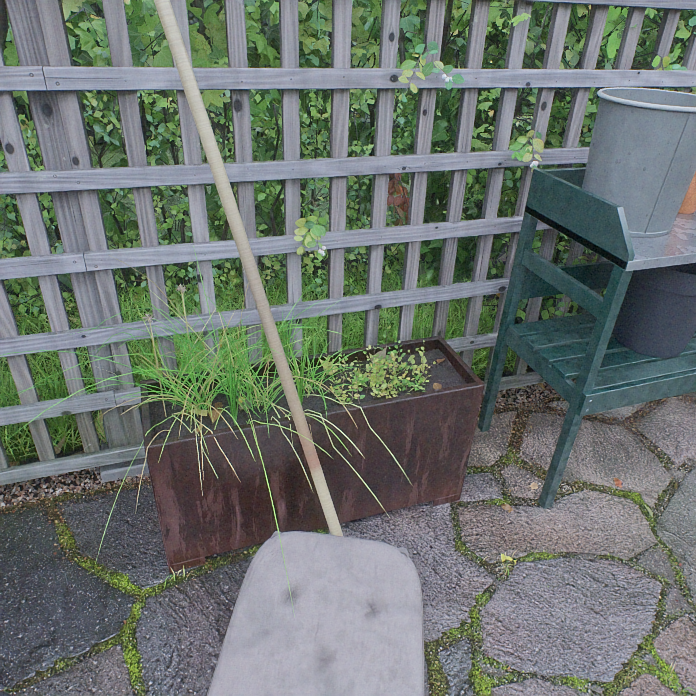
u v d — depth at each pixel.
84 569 1.427
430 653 1.278
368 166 1.462
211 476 1.305
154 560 1.458
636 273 1.501
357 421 1.368
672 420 2.046
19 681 1.197
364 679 1.126
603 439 1.941
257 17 1.360
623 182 1.308
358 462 1.446
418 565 1.482
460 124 1.514
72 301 2.468
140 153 1.289
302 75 1.301
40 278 1.350
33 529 1.521
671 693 1.238
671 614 1.398
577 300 1.410
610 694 1.229
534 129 1.595
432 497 1.628
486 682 1.234
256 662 1.146
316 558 1.277
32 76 1.133
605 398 1.449
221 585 1.406
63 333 1.414
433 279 2.827
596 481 1.758
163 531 1.346
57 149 1.250
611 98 1.260
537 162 1.507
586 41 1.529
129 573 1.423
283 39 1.271
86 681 1.200
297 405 1.241
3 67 1.112
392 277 2.859
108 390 1.579
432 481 1.588
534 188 1.496
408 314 1.767
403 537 1.555
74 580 1.400
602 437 1.949
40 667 1.223
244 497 1.376
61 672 1.214
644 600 1.428
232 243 1.443
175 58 1.012
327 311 1.636
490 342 1.912
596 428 1.989
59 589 1.378
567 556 1.529
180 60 1.011
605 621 1.374
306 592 1.231
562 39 1.489
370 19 2.384
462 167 1.554
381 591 1.236
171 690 1.194
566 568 1.497
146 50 1.479
